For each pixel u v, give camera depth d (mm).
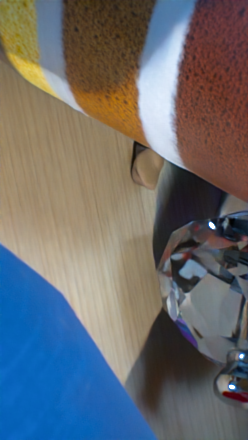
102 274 256
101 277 255
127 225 266
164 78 180
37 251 236
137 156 265
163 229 280
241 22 167
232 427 303
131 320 264
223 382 247
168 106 184
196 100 178
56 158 244
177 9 172
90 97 200
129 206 268
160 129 191
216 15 168
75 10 184
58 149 245
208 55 172
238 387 245
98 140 259
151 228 275
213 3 168
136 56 181
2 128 229
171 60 176
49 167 242
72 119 251
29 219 234
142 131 198
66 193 246
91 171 255
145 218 273
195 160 193
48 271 238
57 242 242
